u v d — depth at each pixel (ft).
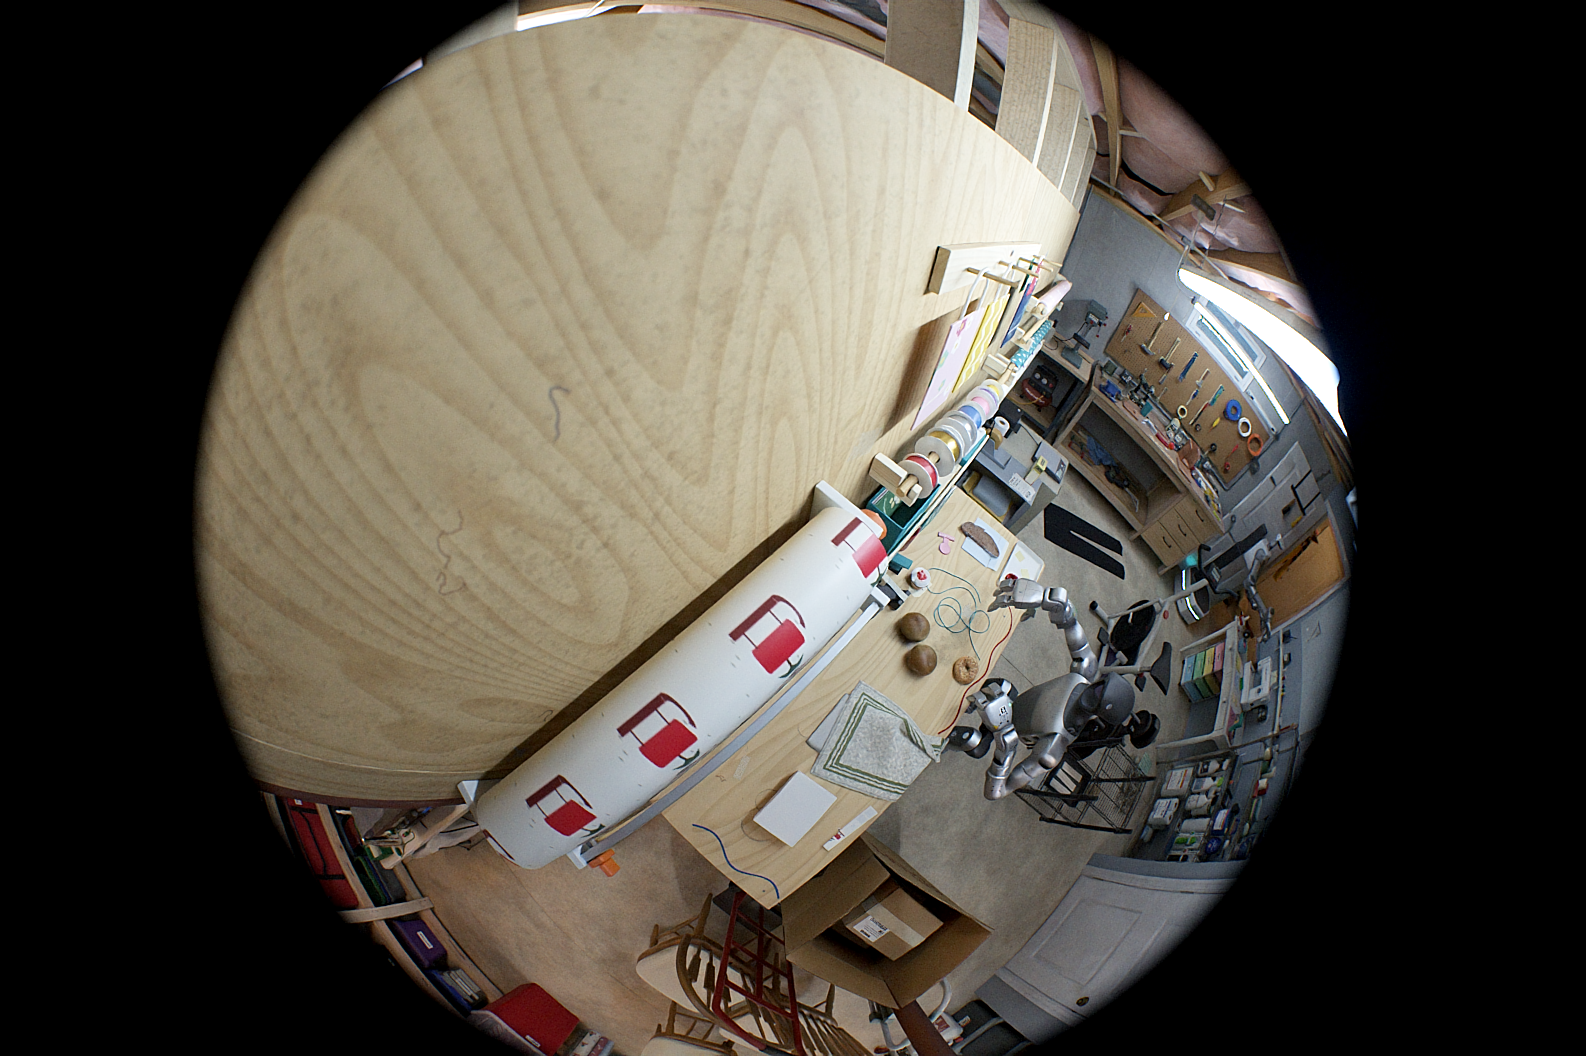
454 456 0.389
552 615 0.805
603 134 0.223
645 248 0.410
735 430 0.908
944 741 2.688
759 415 0.939
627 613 1.100
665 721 0.999
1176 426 5.270
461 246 0.215
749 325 0.685
